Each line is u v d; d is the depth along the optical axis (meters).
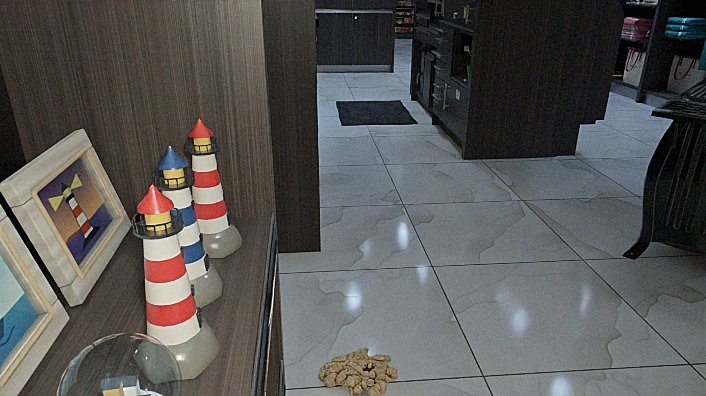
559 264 2.075
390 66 6.316
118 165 0.744
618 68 5.750
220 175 0.765
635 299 1.855
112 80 0.699
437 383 1.459
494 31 2.980
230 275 0.640
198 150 0.651
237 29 0.690
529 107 3.178
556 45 3.048
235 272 0.647
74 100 0.704
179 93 0.714
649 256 2.143
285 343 1.613
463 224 2.406
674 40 4.555
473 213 2.521
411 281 1.948
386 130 3.897
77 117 0.713
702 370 1.525
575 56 3.085
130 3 0.666
